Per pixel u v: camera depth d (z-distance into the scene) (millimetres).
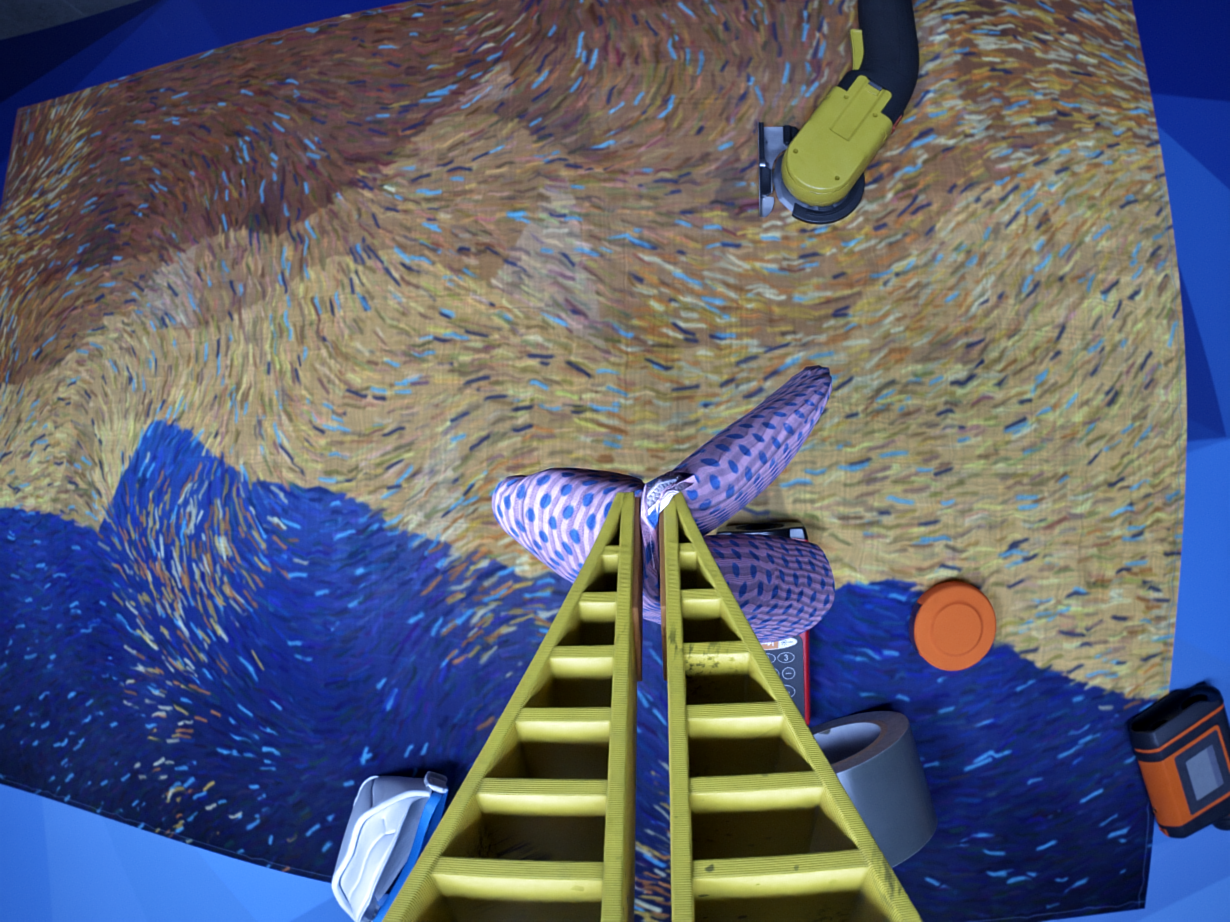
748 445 215
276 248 672
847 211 594
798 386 268
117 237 705
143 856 680
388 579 644
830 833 111
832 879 100
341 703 647
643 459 617
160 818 675
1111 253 567
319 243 665
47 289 719
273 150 678
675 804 110
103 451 696
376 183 659
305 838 649
